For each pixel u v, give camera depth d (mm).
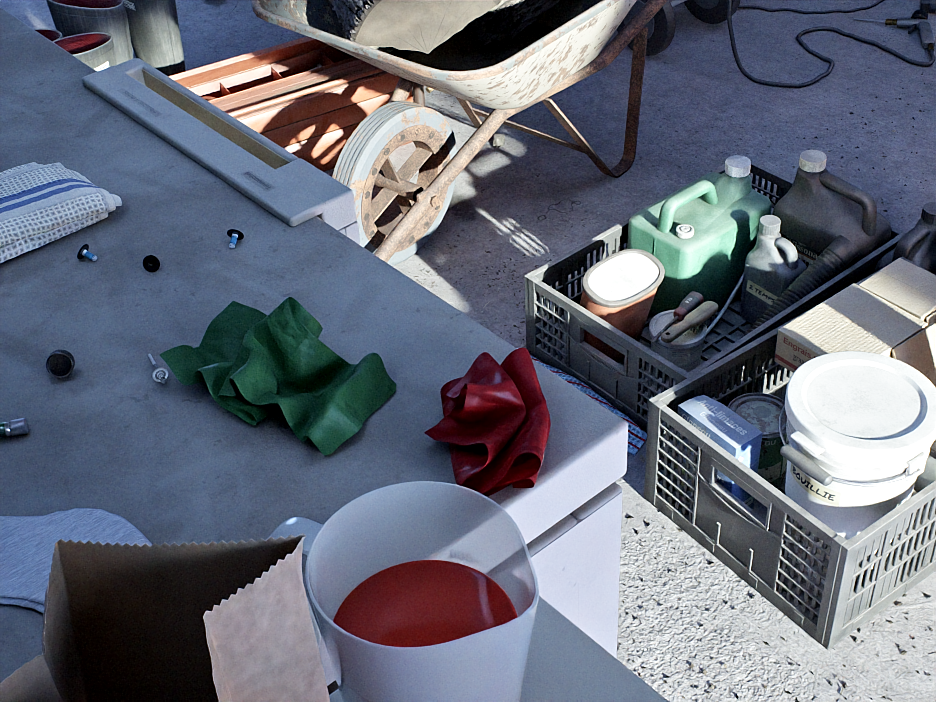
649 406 2024
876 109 3120
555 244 2747
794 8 3575
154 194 1350
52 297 1216
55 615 550
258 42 3581
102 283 1229
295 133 2928
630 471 2208
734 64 3337
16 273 1250
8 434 1059
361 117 2996
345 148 2508
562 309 2470
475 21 2696
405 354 1123
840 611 1852
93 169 1396
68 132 1463
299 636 550
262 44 3569
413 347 1130
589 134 3098
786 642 1915
